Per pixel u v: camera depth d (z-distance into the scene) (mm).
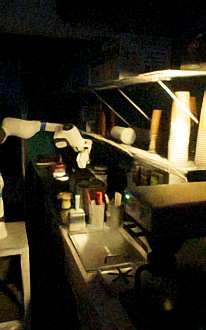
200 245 1024
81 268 1384
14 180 6578
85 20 1665
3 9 1532
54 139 1893
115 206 1817
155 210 866
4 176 6918
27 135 1873
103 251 1525
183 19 1636
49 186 2678
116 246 1581
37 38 3828
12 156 9503
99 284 1264
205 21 1463
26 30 1599
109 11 1696
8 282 2845
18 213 4623
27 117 3979
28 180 4144
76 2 1476
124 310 1107
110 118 2433
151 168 1559
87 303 1379
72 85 2613
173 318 1004
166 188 1050
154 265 1002
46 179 2987
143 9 1752
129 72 1612
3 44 3722
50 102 4032
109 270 1342
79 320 1864
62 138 1875
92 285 1256
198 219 919
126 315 1081
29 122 1884
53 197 2420
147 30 1784
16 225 2188
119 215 1837
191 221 912
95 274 1337
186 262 1110
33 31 1619
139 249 1575
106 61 1788
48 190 2612
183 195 972
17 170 7553
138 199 950
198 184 1110
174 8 1714
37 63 3886
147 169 1549
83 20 1662
